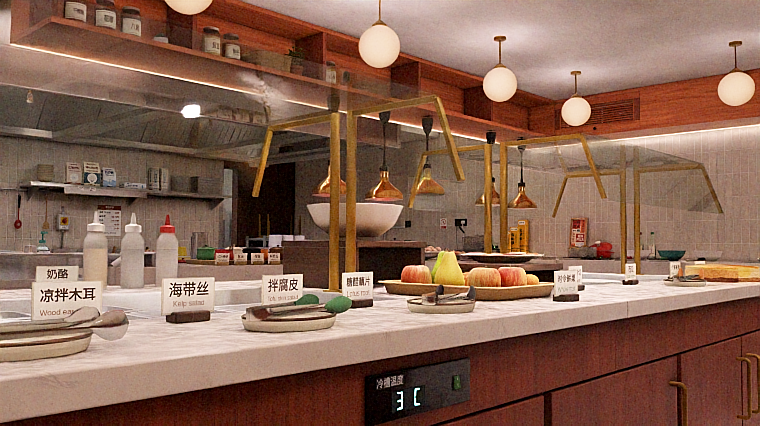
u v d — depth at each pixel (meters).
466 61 5.500
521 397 1.239
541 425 1.283
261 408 0.821
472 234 8.128
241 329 0.936
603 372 1.478
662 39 4.880
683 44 4.995
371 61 3.894
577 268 1.843
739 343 2.169
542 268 1.887
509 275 1.534
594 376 1.448
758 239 6.002
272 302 1.138
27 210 6.209
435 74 5.804
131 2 3.978
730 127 6.152
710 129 6.263
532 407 1.261
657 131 6.393
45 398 0.613
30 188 6.171
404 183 8.905
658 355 1.699
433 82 6.001
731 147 6.182
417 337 0.987
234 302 1.784
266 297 1.129
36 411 0.607
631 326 1.588
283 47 4.790
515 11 4.324
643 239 6.708
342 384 0.918
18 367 0.636
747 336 2.232
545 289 1.593
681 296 1.740
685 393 1.713
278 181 10.227
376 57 3.861
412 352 0.978
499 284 1.488
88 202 6.616
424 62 5.443
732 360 2.114
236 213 9.681
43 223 6.234
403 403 0.993
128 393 0.669
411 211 8.804
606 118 6.554
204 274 3.713
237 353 0.762
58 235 6.403
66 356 0.700
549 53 5.255
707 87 5.917
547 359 1.309
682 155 6.479
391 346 0.946
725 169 6.211
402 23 4.574
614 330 1.523
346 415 0.922
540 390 1.287
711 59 5.385
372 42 3.834
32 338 0.773
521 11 4.323
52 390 0.617
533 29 4.679
